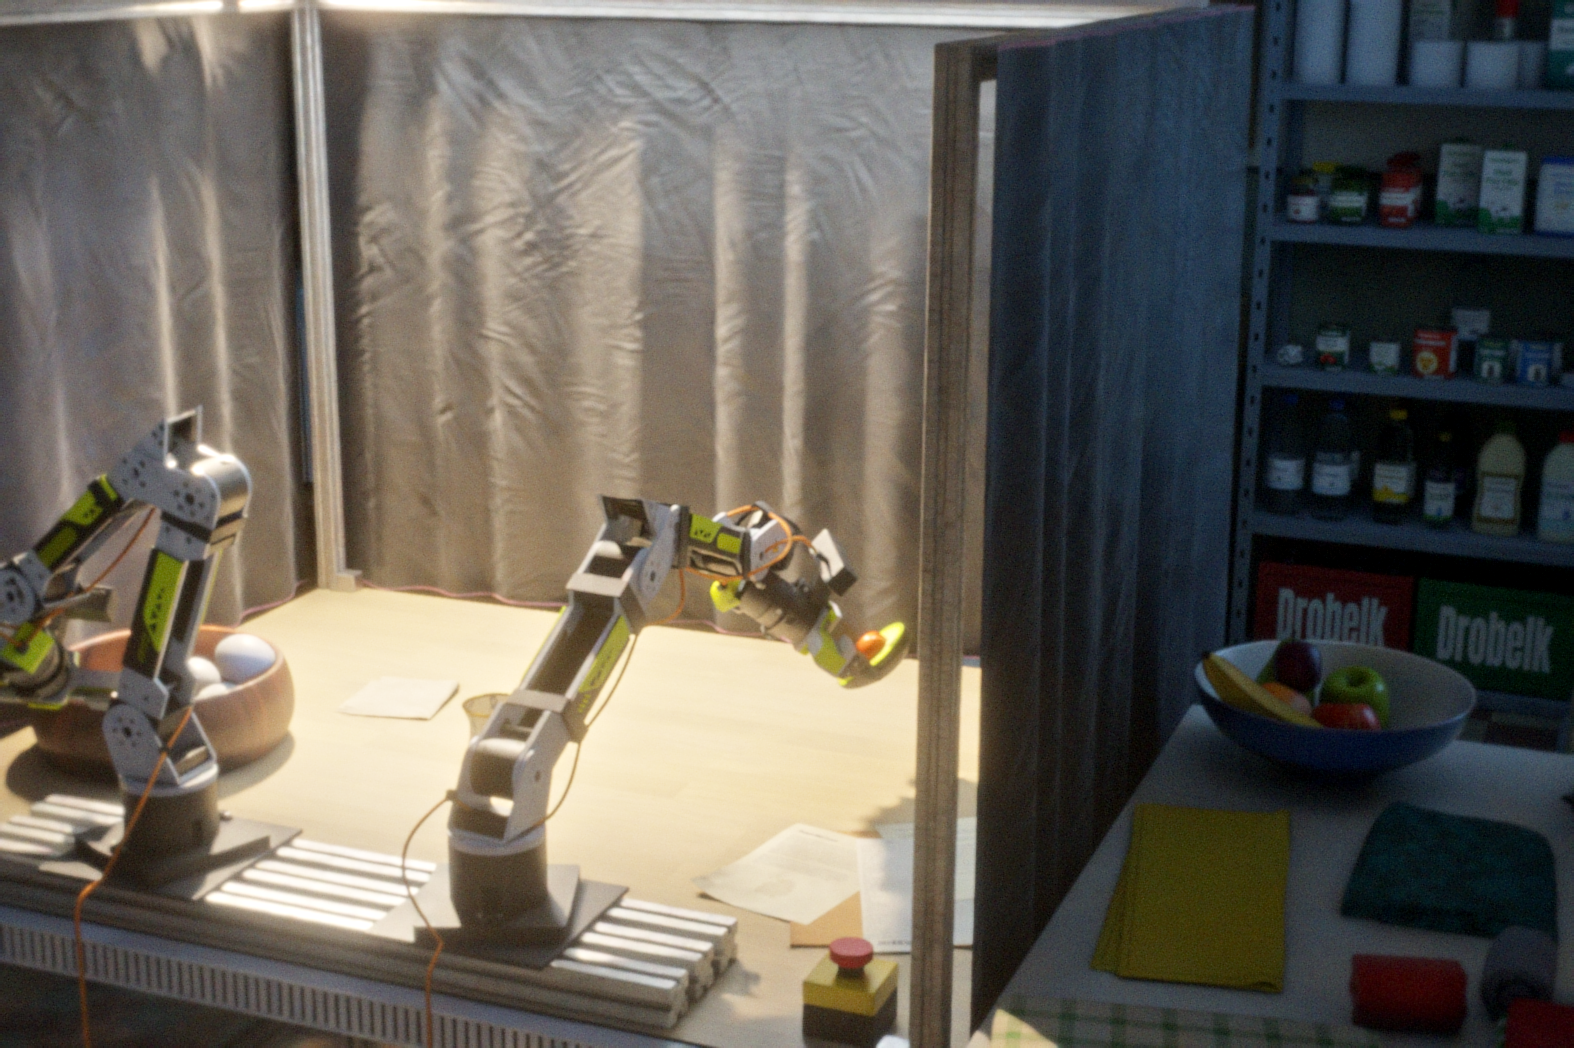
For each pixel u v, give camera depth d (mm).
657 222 2968
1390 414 5167
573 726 2118
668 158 2945
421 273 3140
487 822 2050
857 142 2846
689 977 2030
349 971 2077
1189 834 2149
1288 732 2194
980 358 2868
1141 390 2182
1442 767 2339
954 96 1662
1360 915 1979
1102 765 2242
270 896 2141
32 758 2599
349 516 3298
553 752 2104
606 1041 1957
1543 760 2361
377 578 3264
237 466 2120
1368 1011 1759
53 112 2664
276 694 2588
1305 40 4983
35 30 2617
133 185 2792
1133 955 1892
